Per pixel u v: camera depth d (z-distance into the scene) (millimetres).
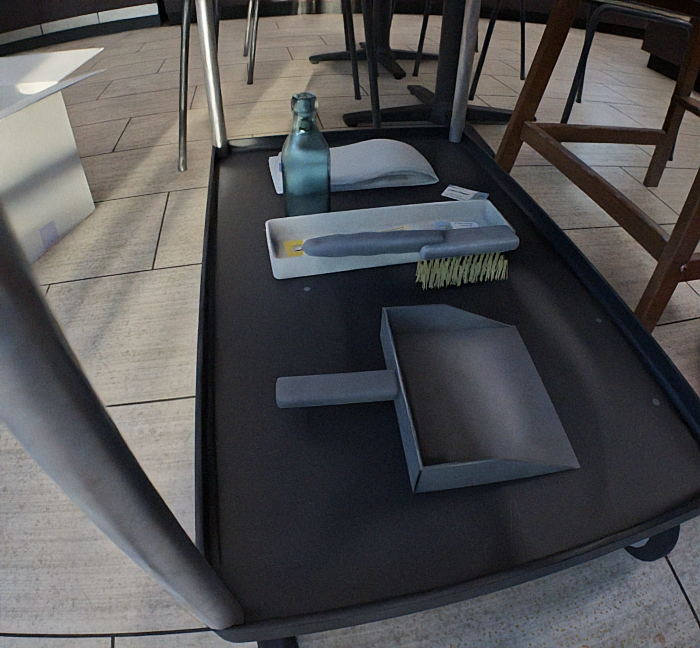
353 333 469
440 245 478
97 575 417
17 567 411
